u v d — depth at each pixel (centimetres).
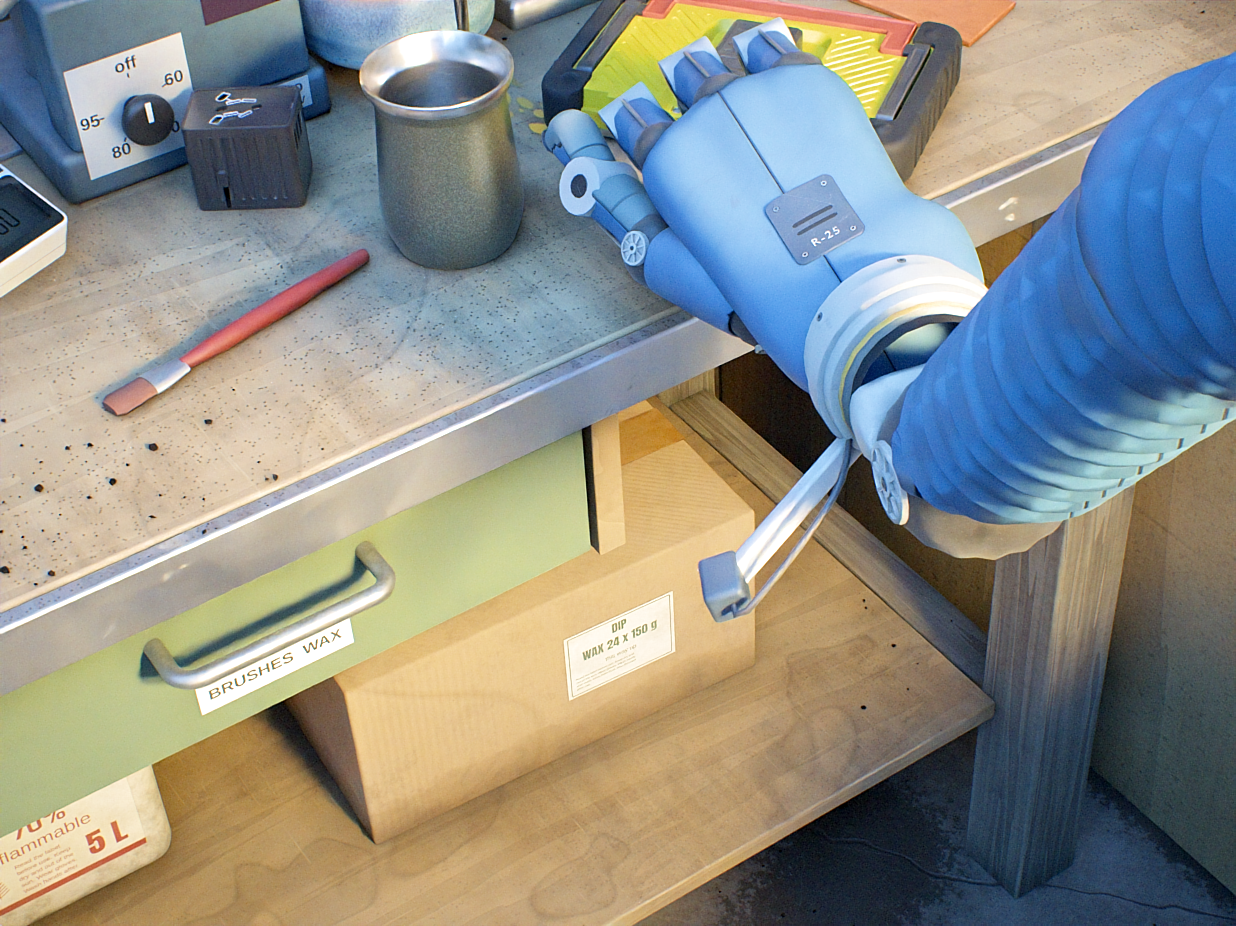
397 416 102.7
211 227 115.9
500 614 156.6
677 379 109.4
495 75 108.8
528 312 108.5
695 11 125.6
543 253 112.4
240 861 162.8
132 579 95.6
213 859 163.1
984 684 172.1
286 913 158.9
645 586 162.1
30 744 102.4
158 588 96.8
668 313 108.1
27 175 120.8
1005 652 167.1
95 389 105.4
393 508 102.7
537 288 110.1
